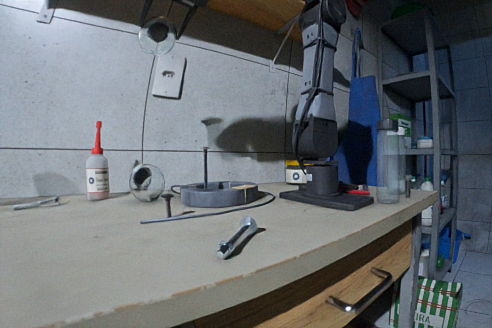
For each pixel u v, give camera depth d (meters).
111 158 0.252
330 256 0.184
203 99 0.451
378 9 1.216
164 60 0.340
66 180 0.163
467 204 1.679
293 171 0.576
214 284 0.096
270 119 0.636
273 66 0.632
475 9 1.574
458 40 1.704
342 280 0.238
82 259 0.059
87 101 0.197
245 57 0.546
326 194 0.353
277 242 0.176
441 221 1.089
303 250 0.164
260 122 0.606
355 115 0.925
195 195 0.261
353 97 0.922
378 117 0.909
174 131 0.388
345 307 0.198
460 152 1.729
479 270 1.293
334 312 0.222
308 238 0.193
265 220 0.240
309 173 0.356
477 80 1.624
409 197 0.409
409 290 0.440
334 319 0.220
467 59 1.667
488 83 1.567
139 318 0.051
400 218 0.305
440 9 1.787
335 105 0.894
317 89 0.335
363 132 0.935
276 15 0.528
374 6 1.175
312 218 0.263
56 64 0.131
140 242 0.113
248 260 0.134
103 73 0.220
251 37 0.554
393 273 0.352
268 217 0.254
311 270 0.164
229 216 0.240
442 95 1.408
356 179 0.932
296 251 0.161
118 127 0.265
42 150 0.124
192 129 0.429
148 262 0.091
